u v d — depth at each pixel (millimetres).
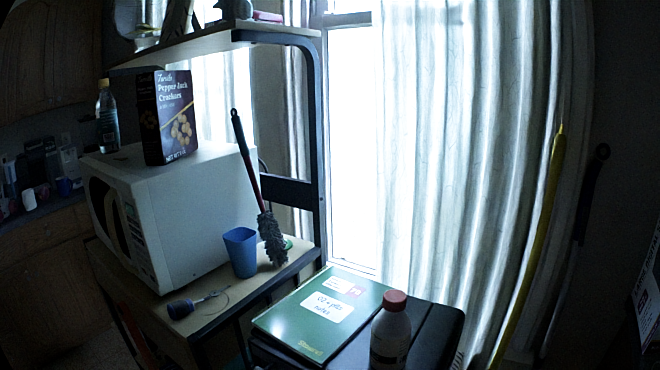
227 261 740
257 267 719
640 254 516
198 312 561
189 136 676
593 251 590
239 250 637
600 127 521
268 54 886
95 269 770
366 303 593
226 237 668
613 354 541
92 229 1414
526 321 697
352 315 561
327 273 692
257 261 744
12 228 950
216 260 672
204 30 493
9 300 886
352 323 541
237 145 742
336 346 488
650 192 478
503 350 585
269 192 840
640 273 514
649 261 477
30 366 904
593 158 547
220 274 688
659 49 369
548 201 541
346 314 564
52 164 1311
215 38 541
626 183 513
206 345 529
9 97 989
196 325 526
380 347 424
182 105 636
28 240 1052
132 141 1552
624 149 499
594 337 620
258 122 977
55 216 1201
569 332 661
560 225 599
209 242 649
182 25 604
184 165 583
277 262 712
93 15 1363
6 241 916
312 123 702
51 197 1264
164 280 562
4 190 1205
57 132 1561
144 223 514
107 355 1383
